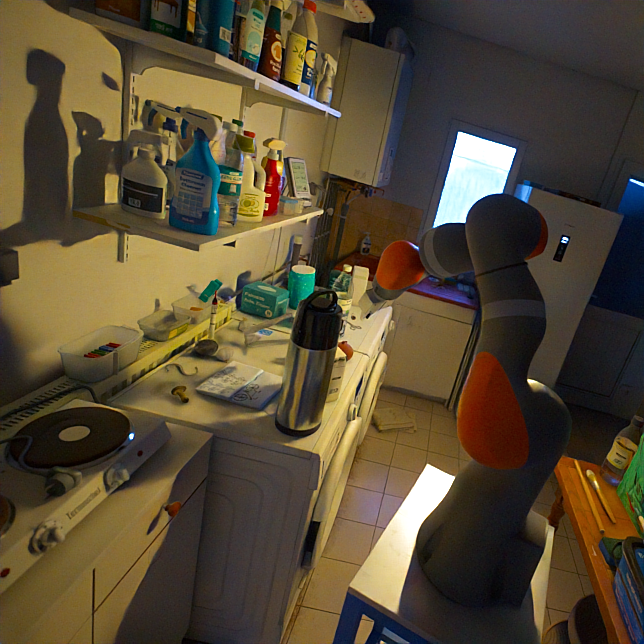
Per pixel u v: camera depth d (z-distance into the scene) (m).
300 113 1.972
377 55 2.245
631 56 2.280
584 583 1.925
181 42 0.794
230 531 1.159
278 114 1.755
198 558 1.195
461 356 2.841
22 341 0.889
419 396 3.005
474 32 2.657
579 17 2.000
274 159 1.302
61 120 0.841
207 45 0.828
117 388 1.080
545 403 0.754
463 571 0.802
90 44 0.857
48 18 0.764
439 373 2.884
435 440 2.605
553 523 1.528
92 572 0.702
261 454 1.072
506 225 0.816
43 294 0.908
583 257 2.494
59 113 0.833
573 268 2.516
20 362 0.898
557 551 2.056
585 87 2.832
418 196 3.077
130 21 0.817
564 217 2.421
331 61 1.464
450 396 3.157
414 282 1.169
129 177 0.959
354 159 2.415
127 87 0.965
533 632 0.791
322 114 1.463
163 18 0.805
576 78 2.816
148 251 1.199
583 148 2.955
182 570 1.079
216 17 0.817
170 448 0.950
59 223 0.899
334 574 1.635
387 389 2.991
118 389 1.085
